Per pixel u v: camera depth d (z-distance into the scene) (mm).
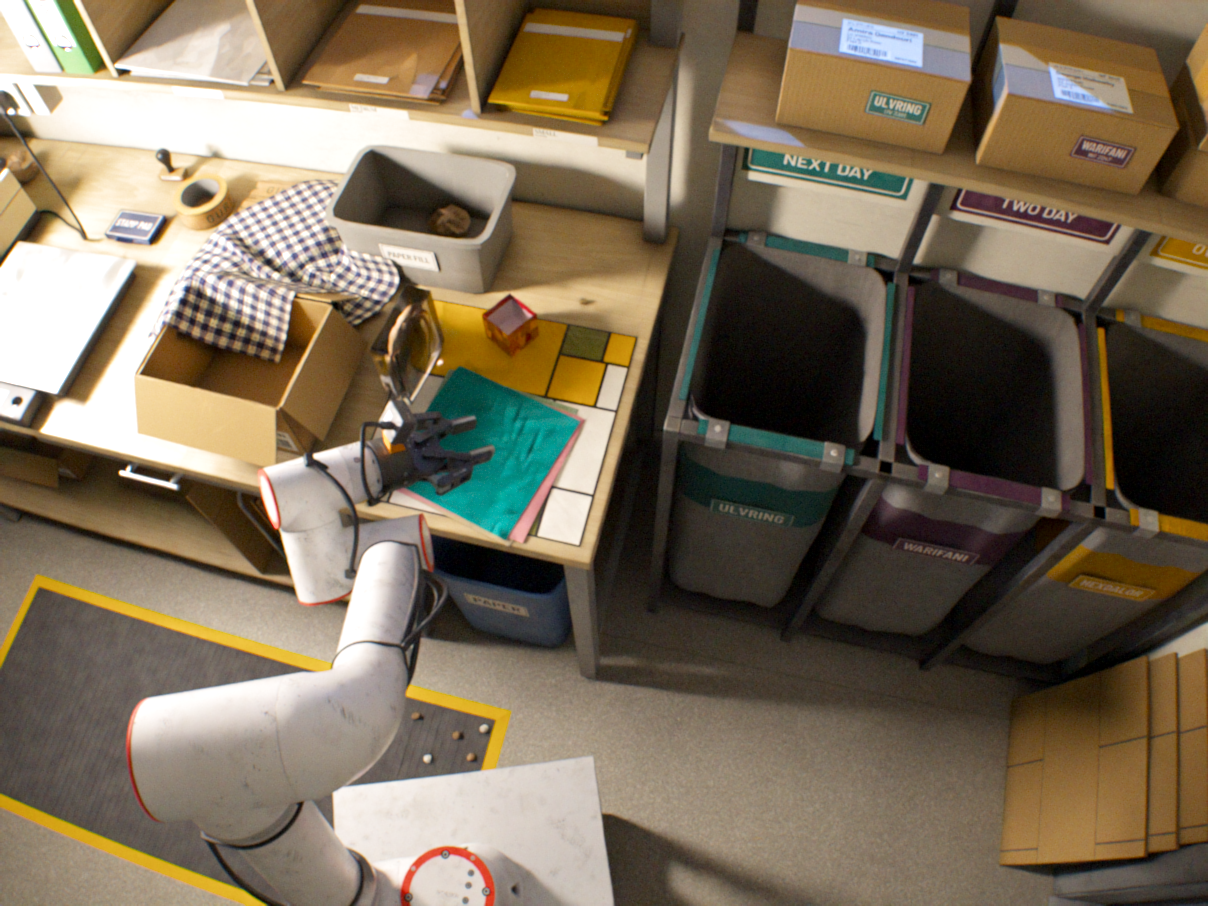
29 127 1791
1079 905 1830
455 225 1571
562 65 1151
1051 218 1360
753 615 2108
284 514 1076
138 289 1568
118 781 1978
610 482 1368
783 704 2081
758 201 1538
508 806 1261
